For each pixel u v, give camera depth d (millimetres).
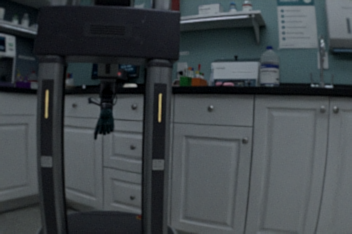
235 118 1325
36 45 779
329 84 1645
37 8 2405
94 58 865
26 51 2366
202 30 2066
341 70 1620
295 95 1199
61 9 794
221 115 1356
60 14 794
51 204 783
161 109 860
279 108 1236
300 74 1750
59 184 803
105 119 1318
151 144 857
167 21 873
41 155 777
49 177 782
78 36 810
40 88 778
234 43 1957
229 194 1332
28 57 2394
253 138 1285
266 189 1255
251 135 1289
